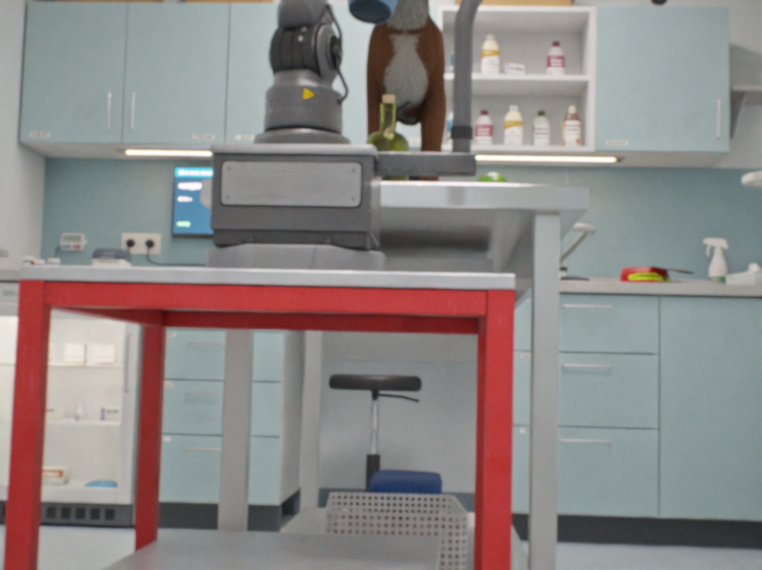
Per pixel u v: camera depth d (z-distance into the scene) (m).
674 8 4.322
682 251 4.549
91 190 4.703
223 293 1.233
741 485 3.873
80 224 4.691
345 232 1.413
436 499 2.460
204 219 4.582
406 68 2.109
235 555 1.430
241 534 1.619
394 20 2.123
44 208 4.706
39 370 1.238
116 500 3.981
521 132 4.413
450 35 4.674
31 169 4.578
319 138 1.457
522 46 4.653
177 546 1.491
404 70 2.109
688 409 3.906
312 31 1.485
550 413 1.756
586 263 4.565
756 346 3.915
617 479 3.896
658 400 3.915
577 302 3.962
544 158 4.409
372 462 4.016
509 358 1.204
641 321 3.944
